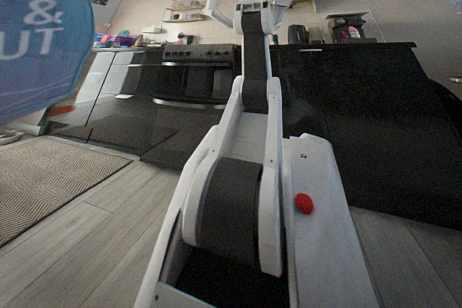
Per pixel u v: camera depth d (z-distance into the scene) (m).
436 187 0.606
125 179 0.822
